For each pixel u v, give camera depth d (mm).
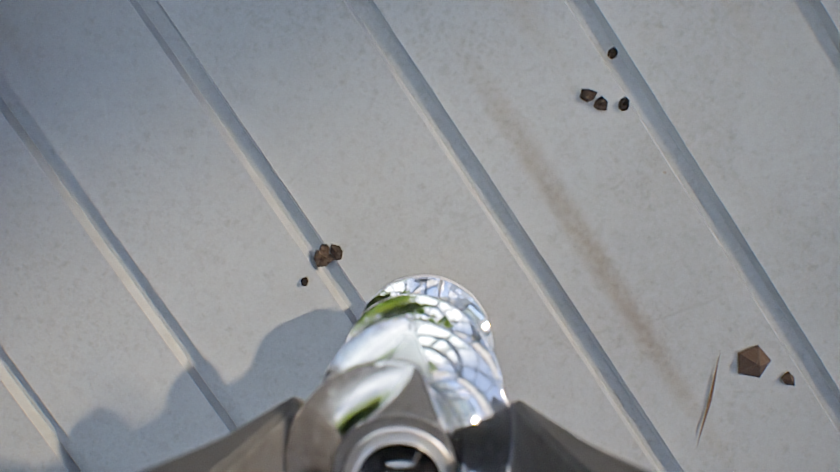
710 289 222
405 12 215
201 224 226
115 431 236
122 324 232
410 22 216
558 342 226
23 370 235
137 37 220
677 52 213
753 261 222
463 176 223
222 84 220
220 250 227
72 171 226
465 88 217
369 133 220
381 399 109
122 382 234
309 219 225
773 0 210
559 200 220
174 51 223
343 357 143
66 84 223
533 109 217
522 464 122
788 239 219
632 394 227
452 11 215
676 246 220
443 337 137
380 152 221
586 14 216
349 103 219
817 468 227
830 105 213
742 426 227
